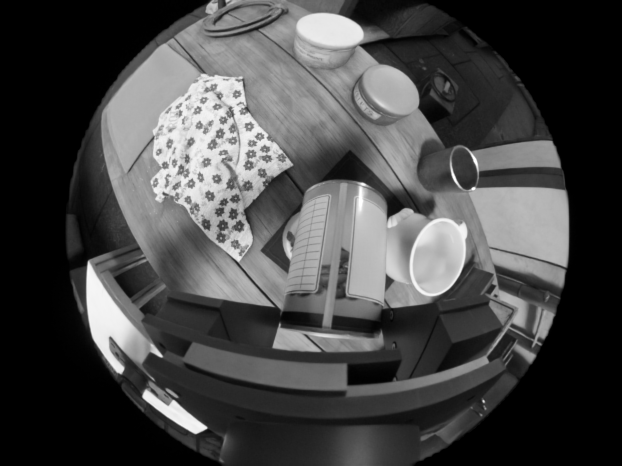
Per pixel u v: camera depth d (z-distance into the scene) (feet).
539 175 0.720
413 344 0.262
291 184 0.960
